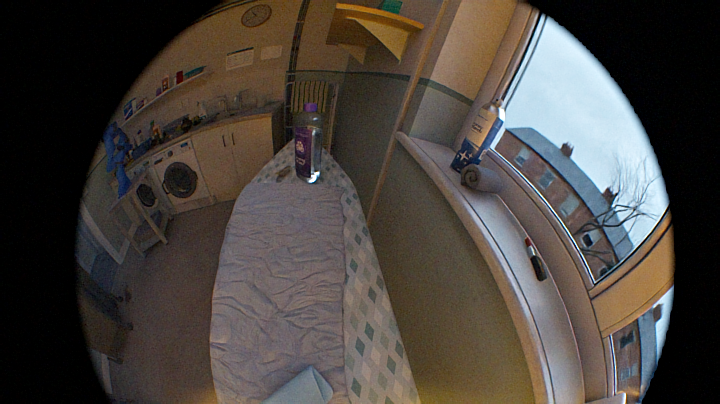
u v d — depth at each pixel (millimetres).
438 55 211
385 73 454
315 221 408
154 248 912
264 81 914
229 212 1399
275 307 283
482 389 253
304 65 924
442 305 383
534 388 136
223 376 187
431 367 429
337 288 332
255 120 915
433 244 398
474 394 271
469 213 261
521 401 165
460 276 324
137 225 864
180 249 1040
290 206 417
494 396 222
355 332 297
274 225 375
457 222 317
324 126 1618
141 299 636
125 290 533
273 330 261
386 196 615
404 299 563
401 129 448
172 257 971
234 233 334
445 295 371
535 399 129
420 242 449
